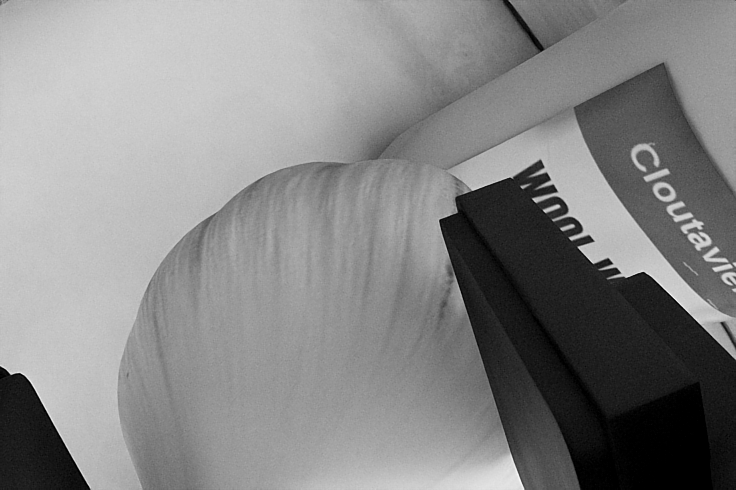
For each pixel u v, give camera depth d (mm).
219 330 86
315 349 83
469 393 85
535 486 72
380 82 266
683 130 148
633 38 156
